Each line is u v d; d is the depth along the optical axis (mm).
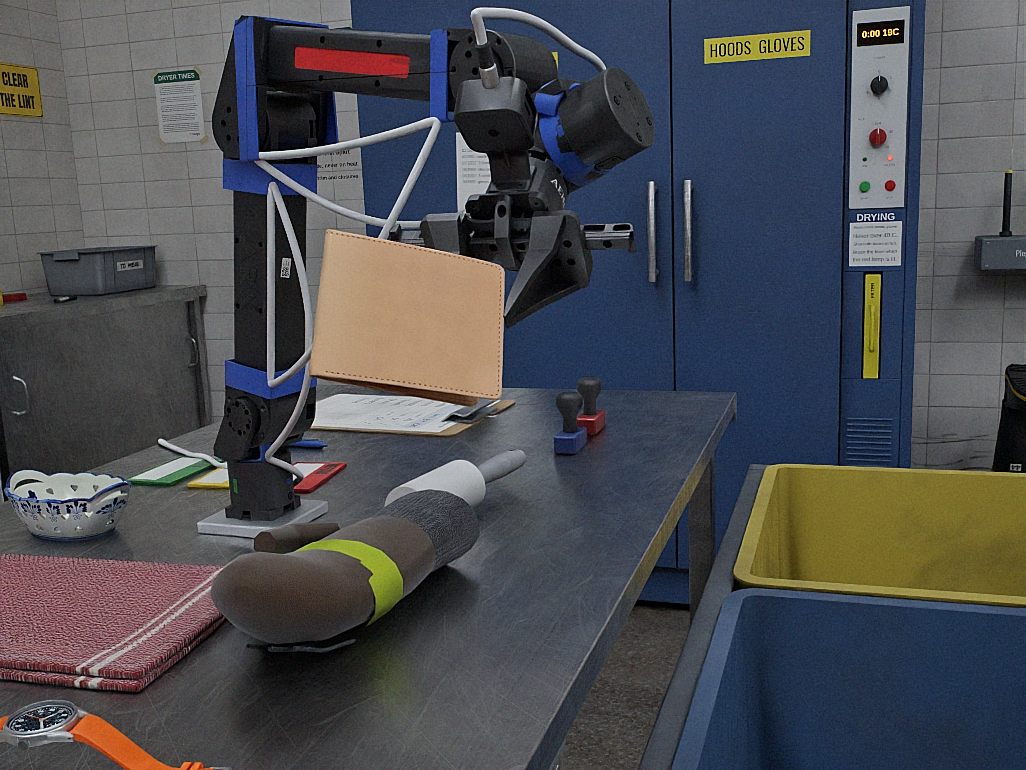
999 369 3402
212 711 636
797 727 1049
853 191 2598
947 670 993
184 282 4310
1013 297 3346
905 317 2621
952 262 3382
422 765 566
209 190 4187
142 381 3980
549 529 956
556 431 1350
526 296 665
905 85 2514
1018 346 3371
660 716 829
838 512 1493
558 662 683
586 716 2405
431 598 802
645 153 2708
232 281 4238
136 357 3944
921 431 3516
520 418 1439
